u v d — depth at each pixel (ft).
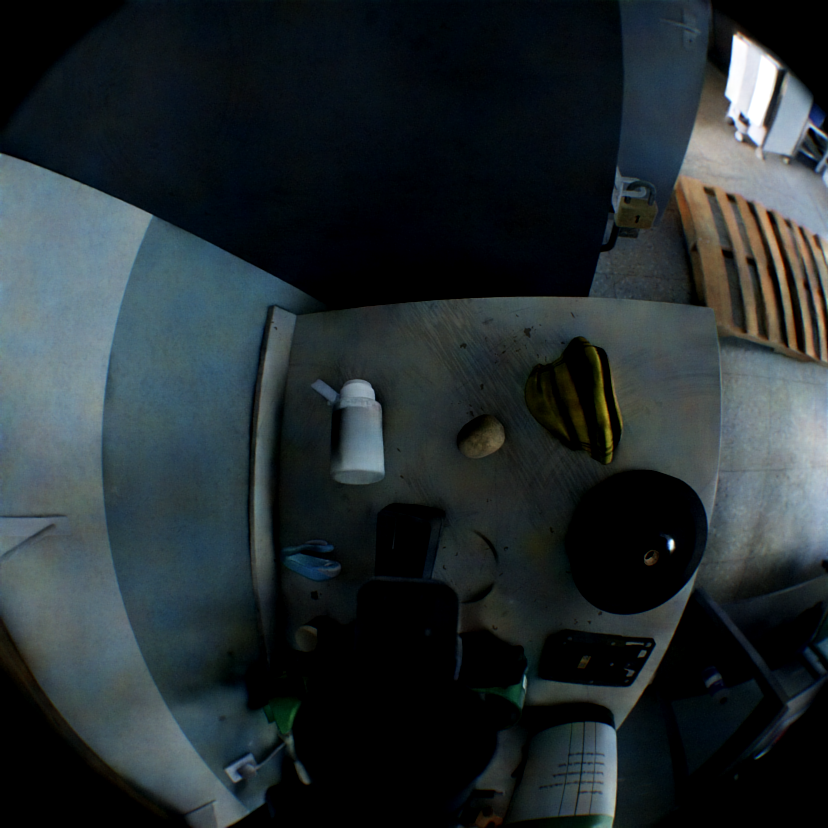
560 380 0.916
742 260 2.296
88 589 0.506
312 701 0.200
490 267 1.200
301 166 0.658
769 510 2.100
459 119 0.492
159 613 0.769
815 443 1.732
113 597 0.597
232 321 1.208
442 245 1.073
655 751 0.974
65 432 0.544
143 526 0.803
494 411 1.081
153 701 0.529
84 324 0.592
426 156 0.627
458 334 1.164
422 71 0.365
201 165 0.572
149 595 0.752
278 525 1.435
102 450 0.679
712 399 0.755
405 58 0.333
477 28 0.244
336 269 1.326
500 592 0.987
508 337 1.087
